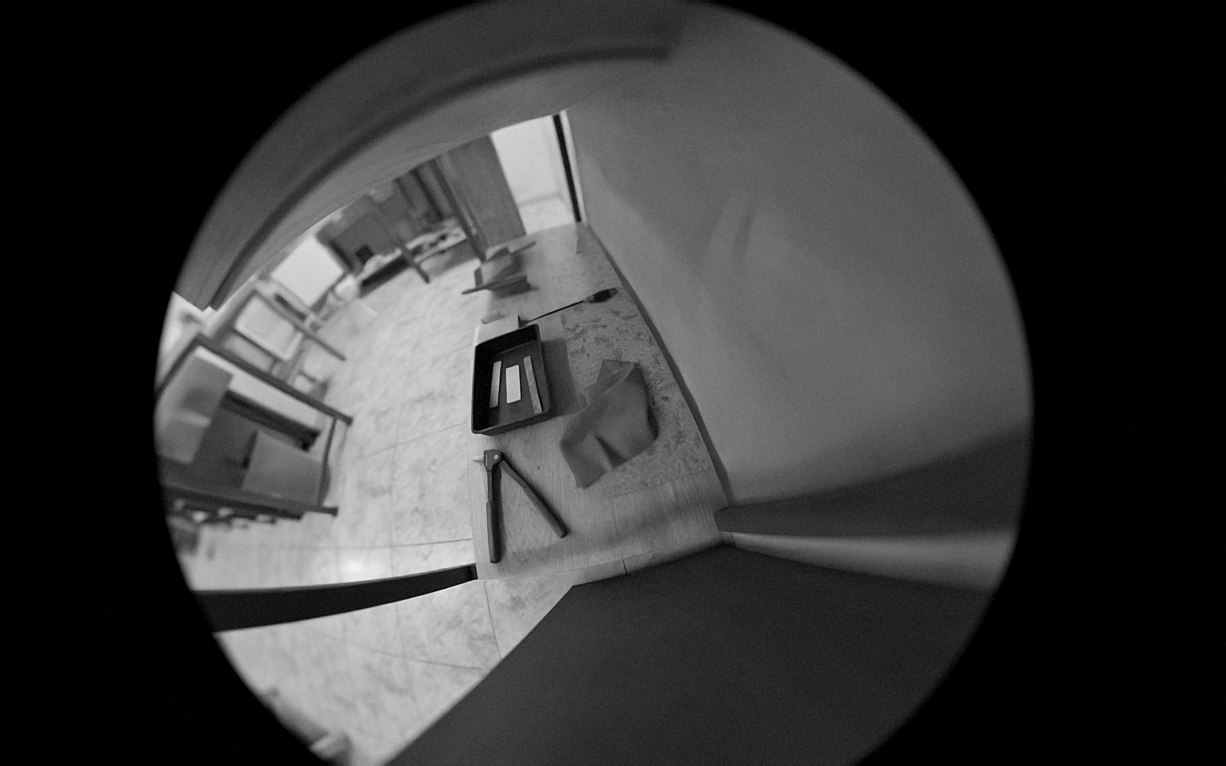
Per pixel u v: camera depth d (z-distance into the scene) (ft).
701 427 1.824
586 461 1.655
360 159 0.292
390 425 2.953
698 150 0.644
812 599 0.502
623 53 0.211
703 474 1.509
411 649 1.604
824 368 0.581
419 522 2.258
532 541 1.485
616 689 0.428
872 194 0.224
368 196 2.534
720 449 1.567
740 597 0.761
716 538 1.820
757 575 0.900
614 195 1.831
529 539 1.494
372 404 3.248
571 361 2.065
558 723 0.318
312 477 2.393
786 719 0.178
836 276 0.424
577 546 1.436
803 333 0.626
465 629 1.710
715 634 0.571
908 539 0.225
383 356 3.791
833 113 0.175
